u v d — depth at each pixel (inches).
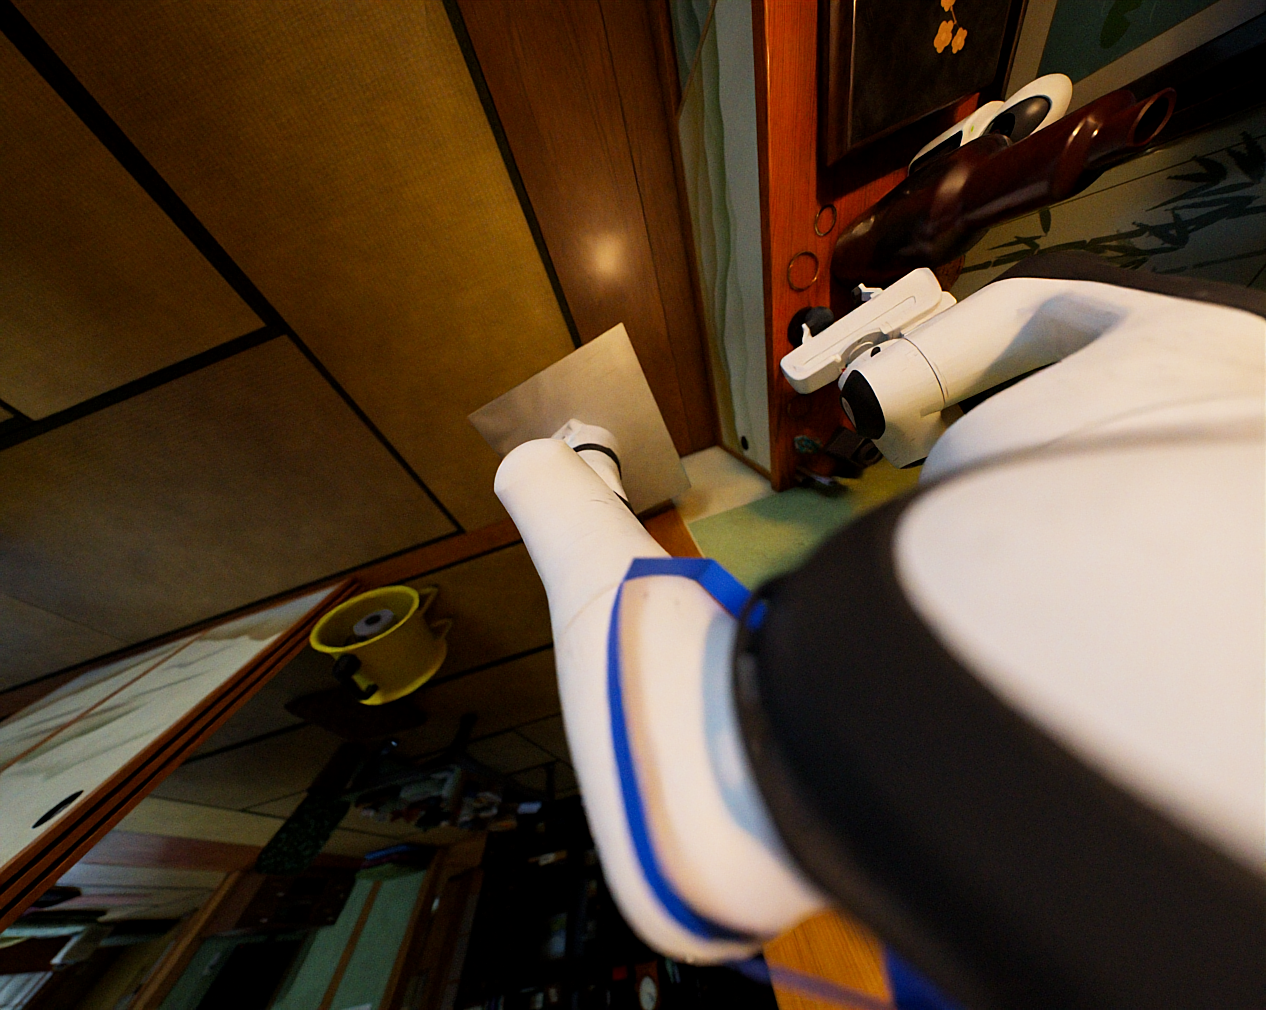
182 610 50.87
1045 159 10.45
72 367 31.66
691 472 41.51
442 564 53.04
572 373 20.82
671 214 31.42
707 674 3.75
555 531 8.70
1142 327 5.47
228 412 35.85
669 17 23.34
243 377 34.16
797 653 2.17
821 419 26.01
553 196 29.49
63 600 46.73
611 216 30.87
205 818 97.78
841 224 18.62
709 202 25.55
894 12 12.81
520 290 33.24
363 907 144.26
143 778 27.73
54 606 47.10
